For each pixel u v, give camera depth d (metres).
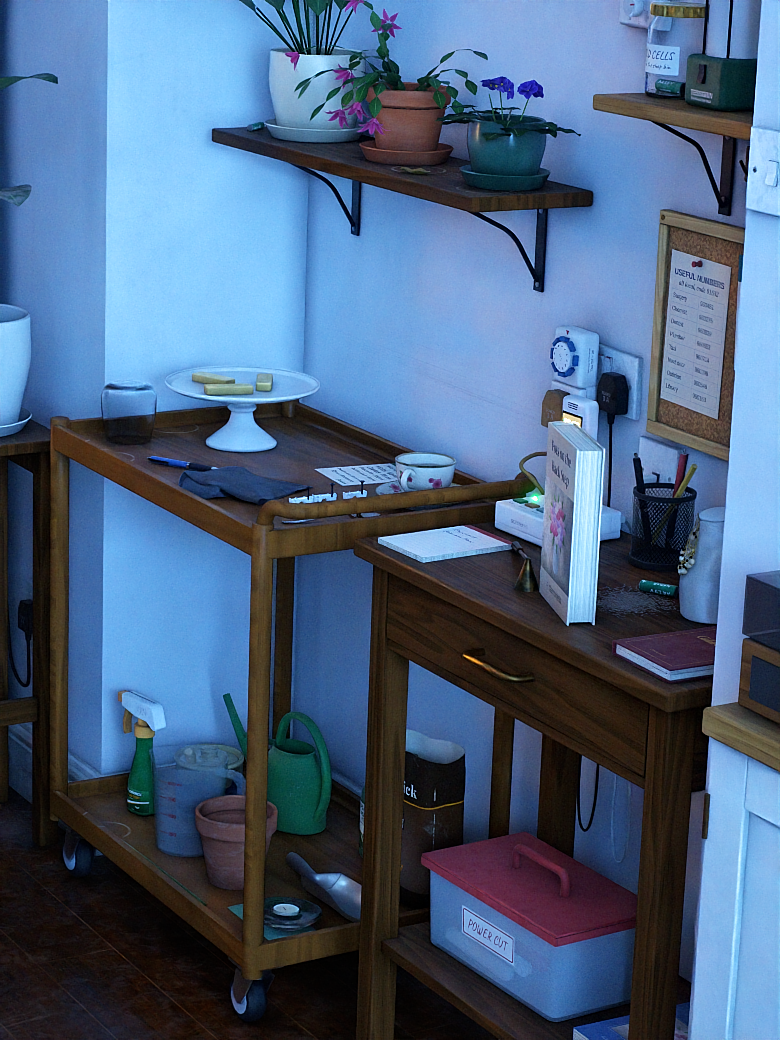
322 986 3.972
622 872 3.770
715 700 2.940
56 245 4.346
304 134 4.041
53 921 4.164
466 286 3.962
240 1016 3.841
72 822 4.241
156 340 4.268
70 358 4.345
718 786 2.816
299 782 4.189
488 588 3.338
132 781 4.261
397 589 3.493
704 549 3.201
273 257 4.341
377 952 3.656
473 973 3.563
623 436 3.658
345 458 4.092
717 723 2.783
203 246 4.271
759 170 2.765
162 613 4.397
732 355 3.414
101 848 4.152
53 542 4.191
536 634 3.181
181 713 4.463
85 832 4.200
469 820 4.114
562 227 3.731
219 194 4.263
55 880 4.320
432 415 4.083
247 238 4.308
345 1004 3.916
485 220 3.716
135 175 4.179
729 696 2.917
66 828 4.518
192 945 4.096
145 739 4.242
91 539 4.348
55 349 4.393
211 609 4.444
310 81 3.856
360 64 4.054
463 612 3.357
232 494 3.821
